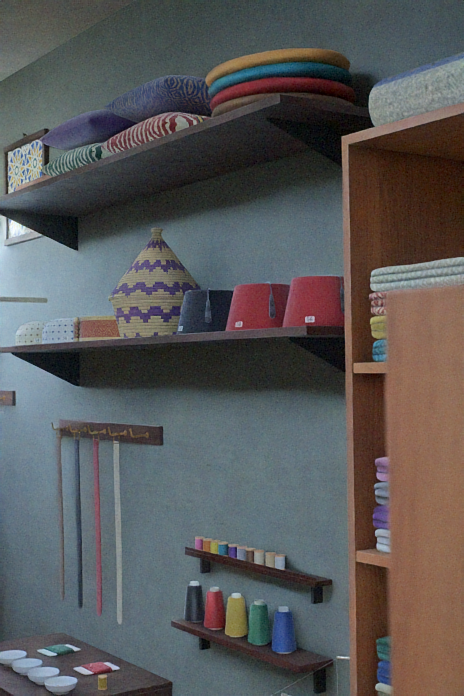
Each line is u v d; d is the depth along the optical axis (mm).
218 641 2851
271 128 2452
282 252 2806
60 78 3920
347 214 2068
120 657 3546
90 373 3720
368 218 2092
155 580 3354
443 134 1984
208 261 3099
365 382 2077
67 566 3876
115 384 3569
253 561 2858
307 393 2720
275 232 2831
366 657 2063
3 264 4365
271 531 2848
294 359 2765
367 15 2528
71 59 3844
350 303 2062
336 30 2622
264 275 2872
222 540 3042
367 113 2350
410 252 2153
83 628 3772
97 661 3507
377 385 2095
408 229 2151
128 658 3501
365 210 2088
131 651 3484
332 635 2639
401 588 687
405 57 2422
